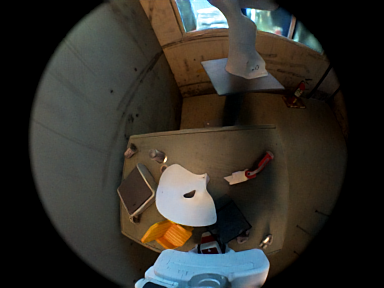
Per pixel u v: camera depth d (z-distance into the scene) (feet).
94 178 0.669
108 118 0.932
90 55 0.454
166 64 2.662
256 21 4.567
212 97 4.173
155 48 1.867
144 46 1.412
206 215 0.463
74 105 0.464
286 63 1.785
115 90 0.992
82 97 0.539
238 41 0.635
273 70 2.345
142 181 0.781
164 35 1.796
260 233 0.441
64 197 0.269
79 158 0.534
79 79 0.445
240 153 0.800
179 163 0.911
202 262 0.242
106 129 0.906
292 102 2.751
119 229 0.735
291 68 1.844
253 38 0.535
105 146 0.884
